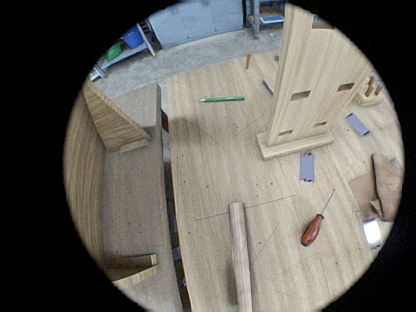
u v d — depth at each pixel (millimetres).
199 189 374
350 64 174
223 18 1711
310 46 145
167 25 1619
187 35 1827
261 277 293
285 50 151
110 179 412
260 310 269
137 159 425
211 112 454
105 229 361
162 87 1640
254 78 486
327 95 231
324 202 332
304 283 279
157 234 345
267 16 1682
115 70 1946
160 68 1781
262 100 450
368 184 325
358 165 351
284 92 207
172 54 1866
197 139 426
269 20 1633
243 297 257
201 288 296
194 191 374
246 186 364
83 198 276
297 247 306
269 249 311
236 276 276
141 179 401
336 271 278
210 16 1653
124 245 342
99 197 372
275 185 358
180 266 836
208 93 483
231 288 291
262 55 527
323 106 258
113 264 326
